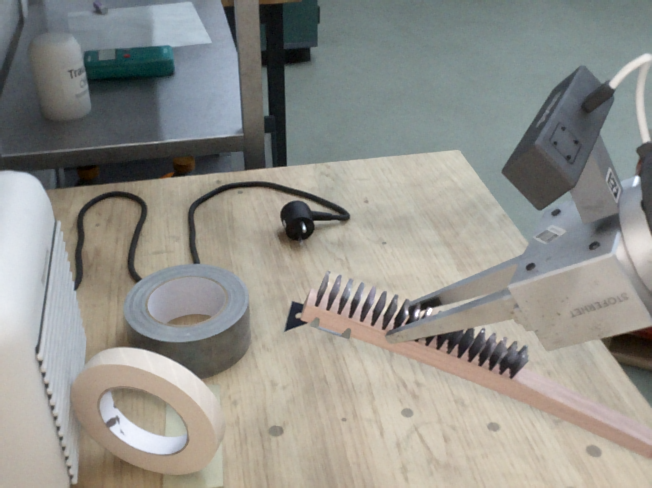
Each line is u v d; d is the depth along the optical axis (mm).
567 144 407
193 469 646
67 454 593
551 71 3732
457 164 1113
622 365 2068
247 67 1089
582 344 800
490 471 667
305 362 777
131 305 771
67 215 999
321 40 4068
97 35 1484
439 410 725
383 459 677
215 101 1240
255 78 1101
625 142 3126
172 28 1517
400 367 772
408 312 580
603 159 441
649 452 602
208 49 1428
